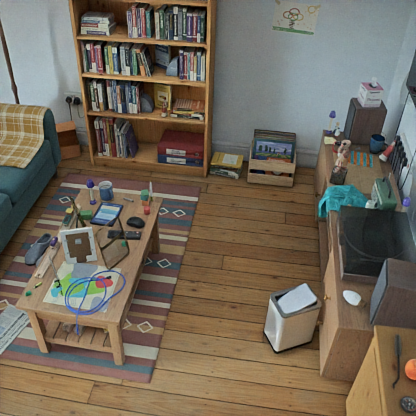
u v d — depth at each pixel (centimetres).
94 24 320.7
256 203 357.3
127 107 357.7
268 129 381.0
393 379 172.8
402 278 189.1
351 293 211.2
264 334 266.4
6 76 386.7
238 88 362.9
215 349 258.6
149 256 311.9
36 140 336.1
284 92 359.0
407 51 309.0
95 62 337.9
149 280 295.8
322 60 338.8
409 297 187.1
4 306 277.1
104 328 231.1
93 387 239.2
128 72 337.8
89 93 354.6
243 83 359.7
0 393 234.8
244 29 333.8
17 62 377.1
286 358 254.8
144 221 273.9
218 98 370.8
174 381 243.1
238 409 231.8
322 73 344.9
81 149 410.1
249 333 267.1
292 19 324.0
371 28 319.2
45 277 239.2
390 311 194.7
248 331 268.2
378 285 201.9
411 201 271.1
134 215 277.8
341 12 315.9
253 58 346.1
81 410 229.4
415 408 162.5
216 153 386.9
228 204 355.7
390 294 189.0
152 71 341.7
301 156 389.5
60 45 362.5
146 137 399.7
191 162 375.6
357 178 287.8
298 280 298.5
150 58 339.6
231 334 266.4
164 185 371.6
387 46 324.9
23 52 370.7
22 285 290.0
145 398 235.4
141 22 314.7
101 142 379.6
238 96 367.1
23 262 305.0
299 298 245.2
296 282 297.2
